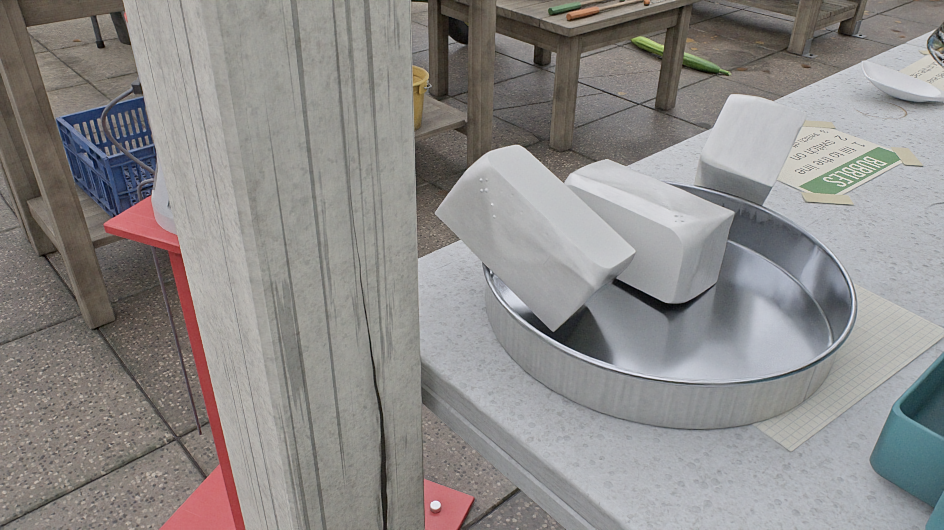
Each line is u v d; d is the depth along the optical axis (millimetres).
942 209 637
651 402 410
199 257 386
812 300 521
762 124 520
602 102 2831
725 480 390
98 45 3264
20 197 1800
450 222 486
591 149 2476
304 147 323
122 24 3259
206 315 415
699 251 491
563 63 2300
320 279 362
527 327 432
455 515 1242
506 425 421
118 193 1629
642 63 3214
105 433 1399
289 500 421
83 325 1666
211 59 283
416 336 428
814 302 519
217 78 287
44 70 3033
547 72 3099
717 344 480
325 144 330
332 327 381
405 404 449
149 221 800
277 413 384
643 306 513
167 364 1561
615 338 483
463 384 448
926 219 622
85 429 1407
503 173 462
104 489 1291
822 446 411
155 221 800
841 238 595
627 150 2474
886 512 375
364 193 357
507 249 469
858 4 3507
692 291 510
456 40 3305
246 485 487
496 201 463
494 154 474
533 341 437
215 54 282
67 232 1522
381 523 485
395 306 406
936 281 546
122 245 1943
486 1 2001
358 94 330
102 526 1229
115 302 1738
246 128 301
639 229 504
